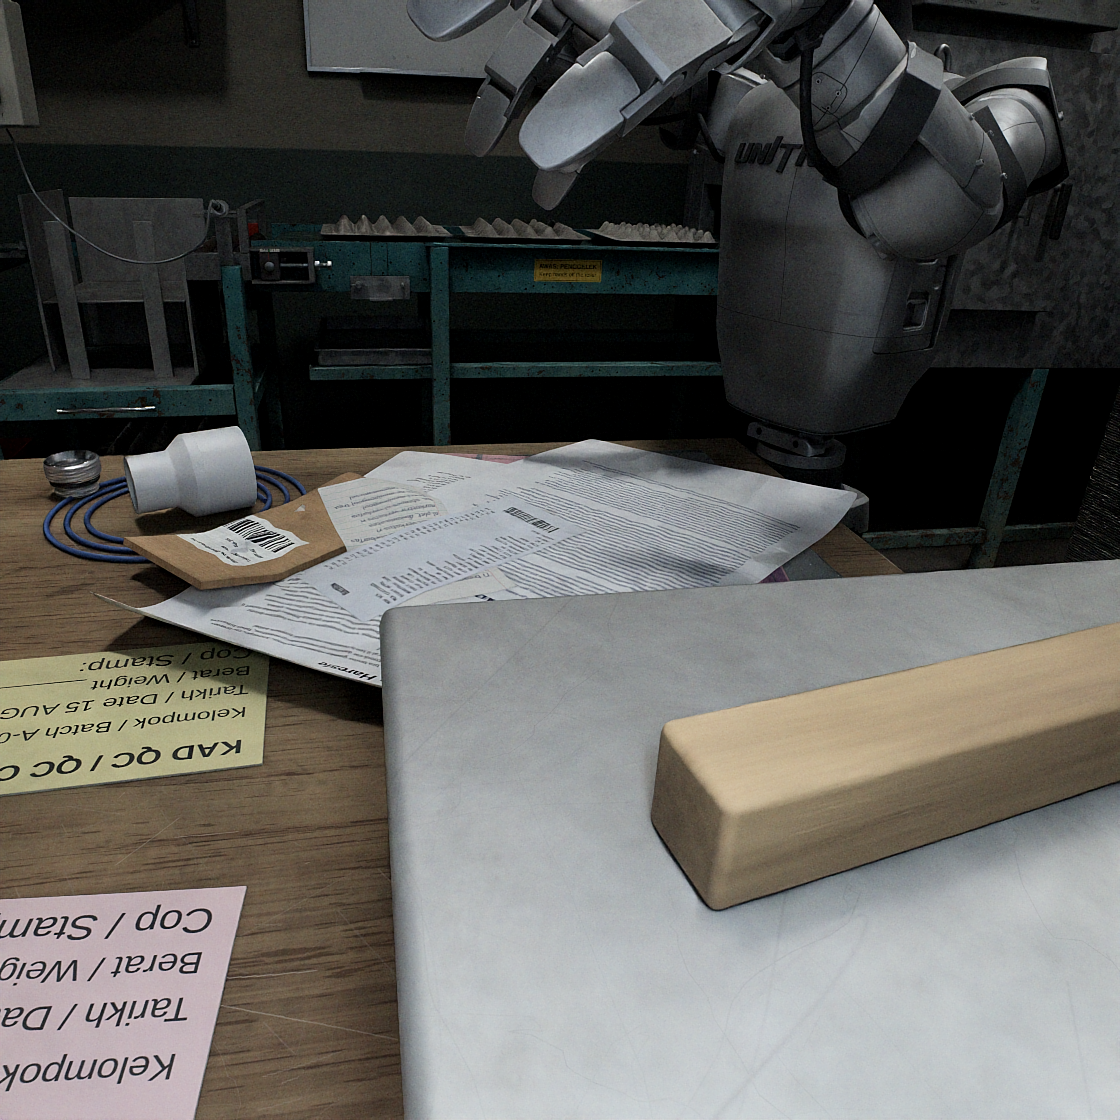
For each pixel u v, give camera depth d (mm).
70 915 237
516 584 428
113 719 320
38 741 306
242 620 392
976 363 2078
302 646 373
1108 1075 95
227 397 1849
